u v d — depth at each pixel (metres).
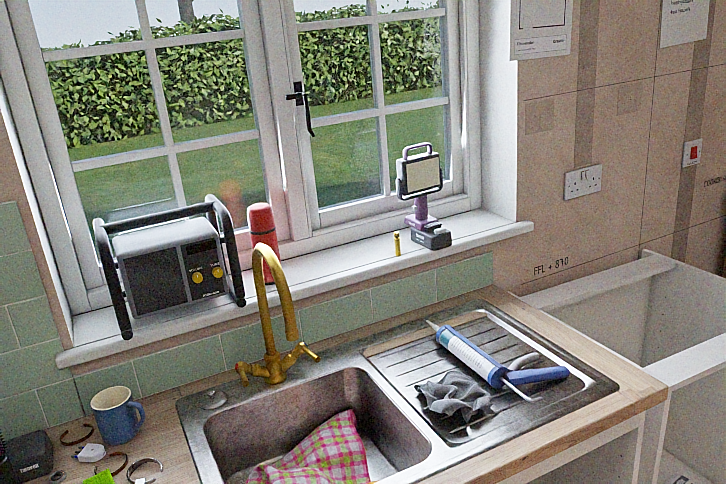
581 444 1.232
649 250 1.978
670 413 2.020
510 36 1.518
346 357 1.449
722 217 2.161
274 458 1.385
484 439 1.140
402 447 1.273
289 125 1.504
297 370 1.416
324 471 1.293
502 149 1.700
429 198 1.791
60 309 1.240
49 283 1.214
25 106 1.239
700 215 2.099
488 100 1.704
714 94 1.937
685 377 1.317
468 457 1.098
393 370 1.392
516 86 1.582
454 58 1.683
